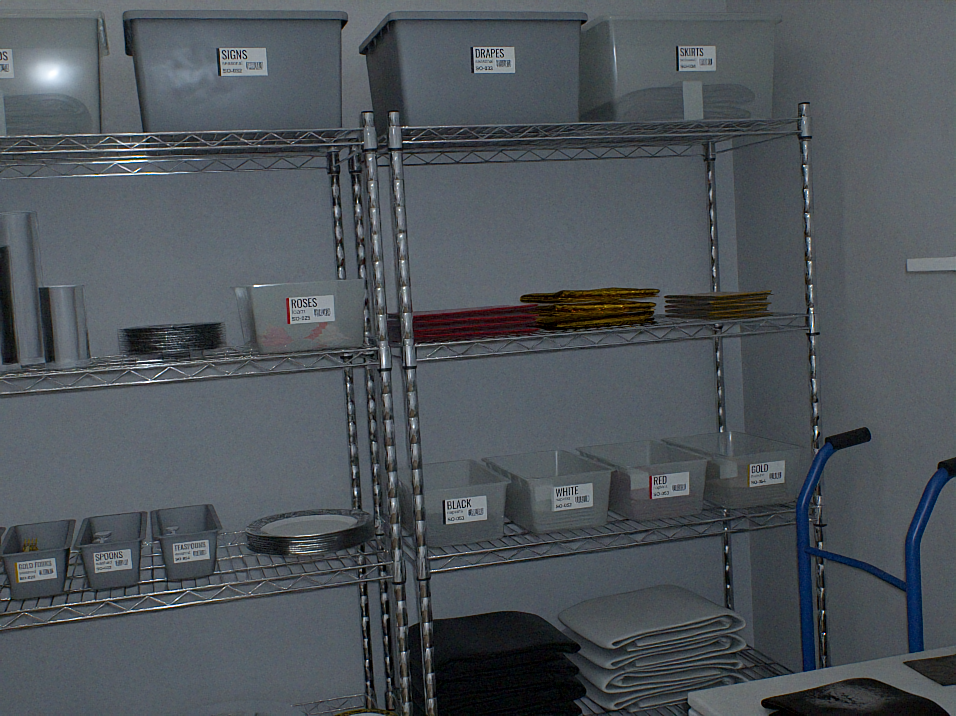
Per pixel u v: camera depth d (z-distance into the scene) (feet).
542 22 7.496
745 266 9.372
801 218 8.526
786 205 8.709
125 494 8.225
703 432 9.494
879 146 7.570
